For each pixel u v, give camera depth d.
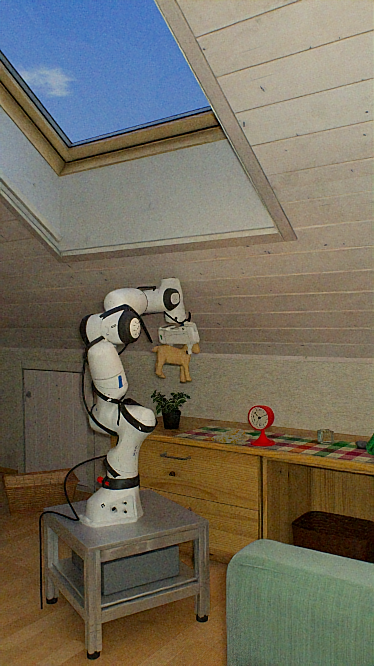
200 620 1.941
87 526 1.903
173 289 2.293
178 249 2.206
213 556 2.434
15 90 2.292
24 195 2.364
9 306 3.244
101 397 1.927
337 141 1.559
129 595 1.828
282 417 2.668
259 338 2.590
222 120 1.615
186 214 2.146
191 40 1.439
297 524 2.336
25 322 3.360
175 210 2.175
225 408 2.848
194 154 2.118
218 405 2.872
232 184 2.027
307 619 0.890
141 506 2.022
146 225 2.259
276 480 2.294
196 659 1.731
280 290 2.226
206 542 1.942
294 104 1.507
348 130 1.518
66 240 2.525
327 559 0.959
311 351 2.530
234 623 0.979
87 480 3.406
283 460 2.182
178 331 2.375
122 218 2.331
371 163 1.581
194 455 2.398
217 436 2.375
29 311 3.208
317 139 1.575
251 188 1.983
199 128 2.133
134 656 1.750
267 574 0.948
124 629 1.904
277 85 1.477
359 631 0.843
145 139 2.274
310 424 2.587
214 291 2.391
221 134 2.051
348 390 2.481
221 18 1.377
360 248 1.878
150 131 2.229
